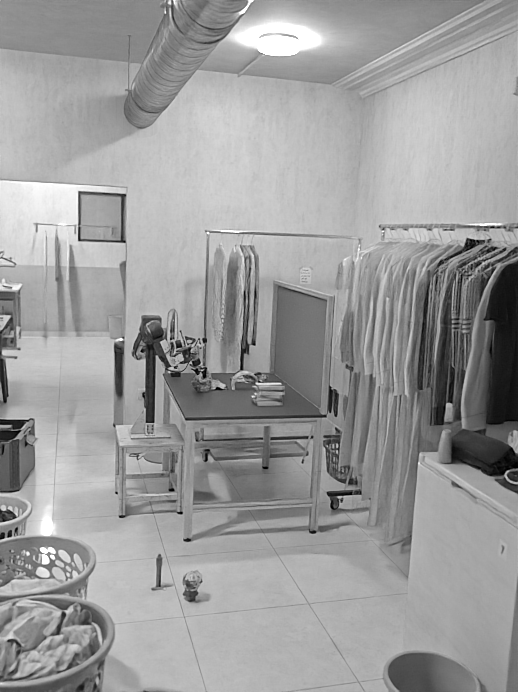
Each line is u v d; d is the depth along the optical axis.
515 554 2.204
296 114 5.645
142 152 5.377
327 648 3.034
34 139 5.158
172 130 5.409
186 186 5.508
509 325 2.833
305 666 2.900
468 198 4.250
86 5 3.944
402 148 5.089
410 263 3.565
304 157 5.722
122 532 4.105
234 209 5.639
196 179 5.519
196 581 3.337
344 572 3.733
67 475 5.007
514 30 3.790
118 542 3.971
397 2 3.668
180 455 4.334
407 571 3.776
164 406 5.055
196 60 3.199
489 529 2.340
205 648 2.994
